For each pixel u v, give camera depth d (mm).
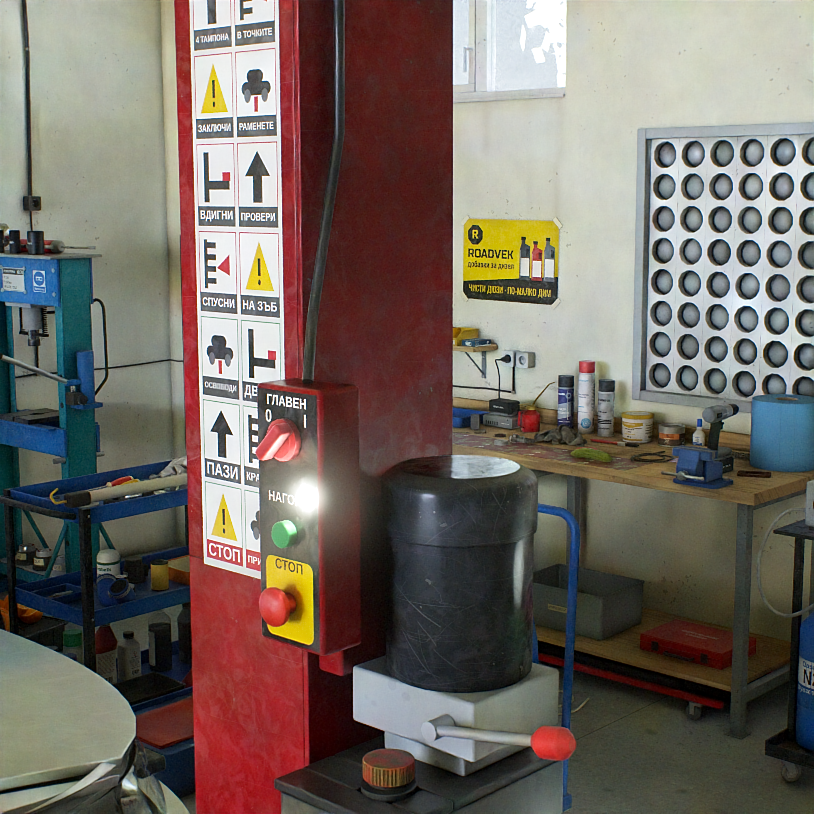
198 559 1714
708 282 5455
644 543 5744
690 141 5429
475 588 1486
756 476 4843
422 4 1625
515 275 6034
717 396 5468
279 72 1518
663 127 5460
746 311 5356
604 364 5777
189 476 1707
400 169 1627
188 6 1608
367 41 1567
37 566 6320
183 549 5267
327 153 1540
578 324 5843
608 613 5294
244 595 1662
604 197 5683
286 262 1546
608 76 5604
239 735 1699
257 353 1595
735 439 5363
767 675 4956
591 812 4219
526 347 6043
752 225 5294
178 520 7367
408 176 1638
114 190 6897
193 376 1680
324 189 1542
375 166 1596
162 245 7143
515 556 1504
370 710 1580
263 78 1536
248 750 1690
